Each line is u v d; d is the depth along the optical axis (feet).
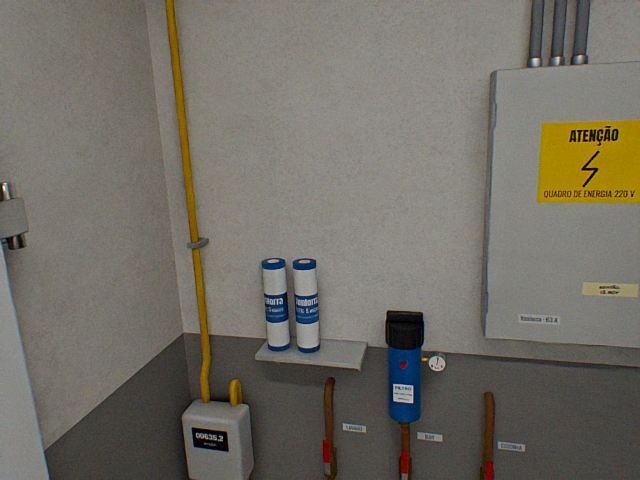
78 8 3.470
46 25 3.195
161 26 4.250
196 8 4.137
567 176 3.406
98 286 3.727
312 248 4.409
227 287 4.723
